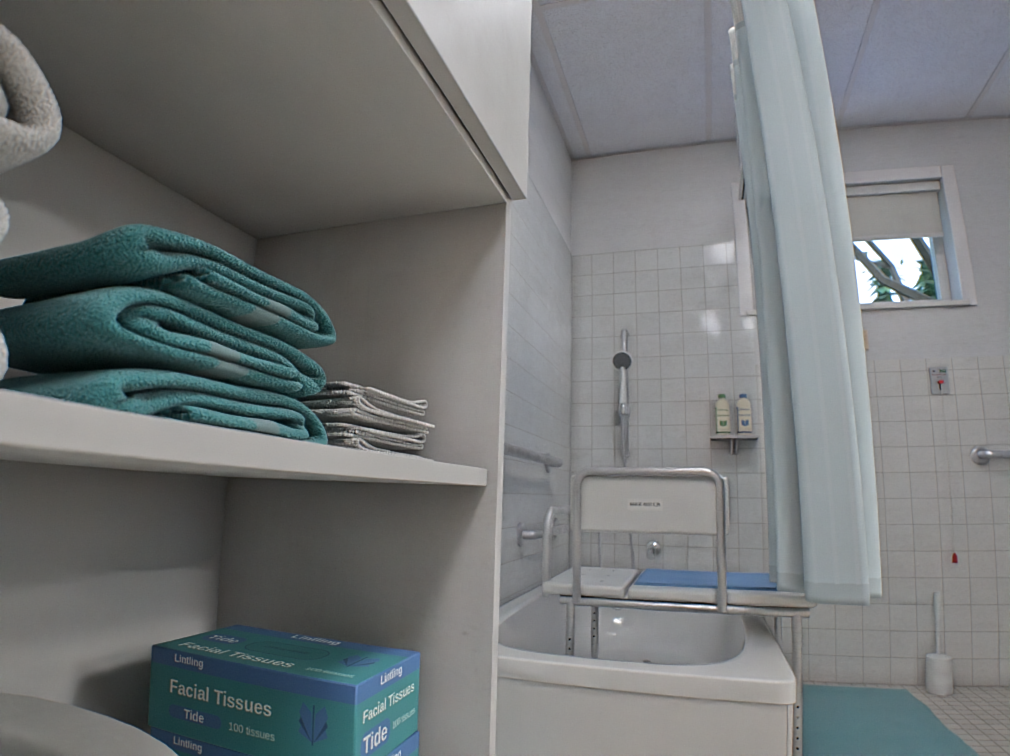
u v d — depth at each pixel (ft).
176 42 1.382
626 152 9.660
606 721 3.540
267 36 1.379
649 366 8.878
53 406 0.639
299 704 1.467
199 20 1.314
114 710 1.801
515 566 6.167
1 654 1.469
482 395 2.113
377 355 2.281
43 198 1.652
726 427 8.135
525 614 5.667
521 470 6.485
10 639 1.500
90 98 1.580
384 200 2.235
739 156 8.365
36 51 1.366
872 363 7.933
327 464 1.166
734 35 5.088
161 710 1.590
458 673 1.944
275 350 1.356
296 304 1.397
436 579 2.033
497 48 1.972
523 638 5.514
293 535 2.244
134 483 1.959
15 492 1.556
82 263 0.981
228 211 2.326
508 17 2.111
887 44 6.839
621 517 4.938
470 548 2.017
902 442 7.625
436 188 2.139
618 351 8.534
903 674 7.071
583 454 8.929
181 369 1.148
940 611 6.821
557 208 8.782
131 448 0.741
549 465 7.522
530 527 6.754
